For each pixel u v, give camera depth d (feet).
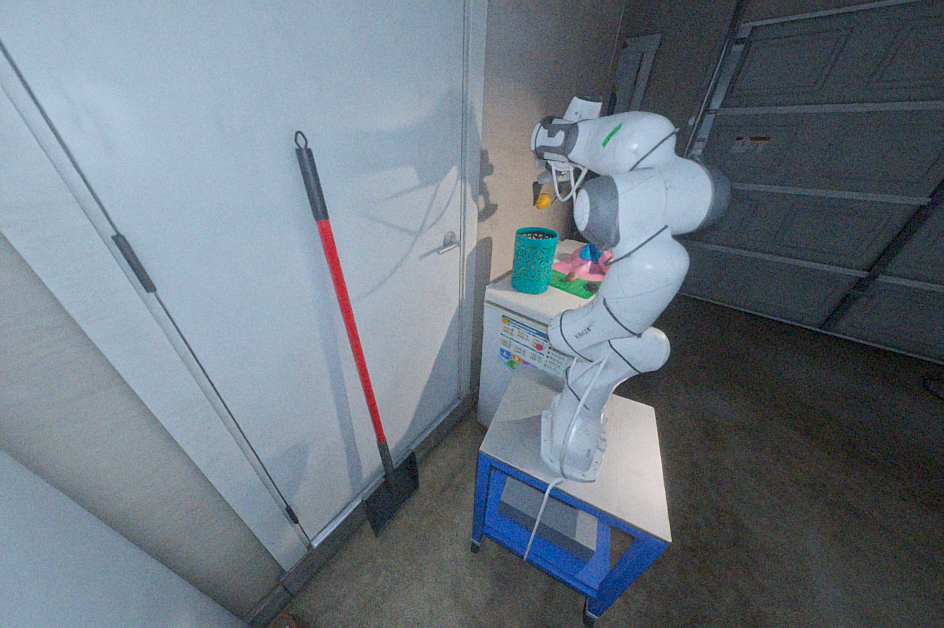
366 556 3.535
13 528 1.113
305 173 1.825
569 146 1.899
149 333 1.537
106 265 1.339
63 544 1.290
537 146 2.386
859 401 5.703
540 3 3.175
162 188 1.424
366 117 2.096
